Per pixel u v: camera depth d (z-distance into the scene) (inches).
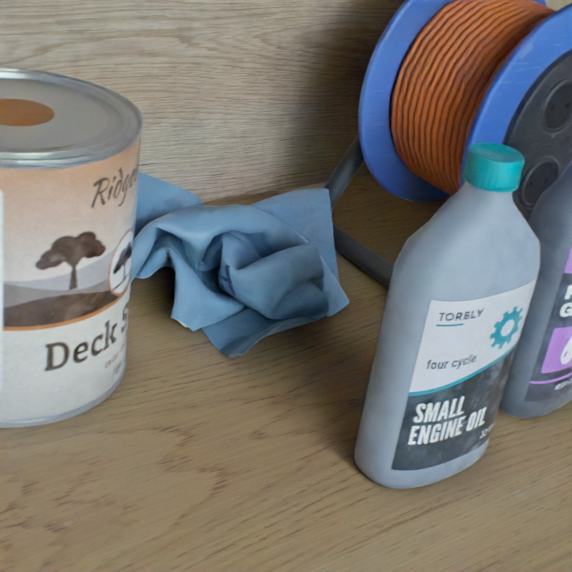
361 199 42.01
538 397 29.27
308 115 41.95
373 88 34.96
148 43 35.85
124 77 35.92
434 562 24.10
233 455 26.50
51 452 25.60
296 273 31.44
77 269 24.79
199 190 40.38
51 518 23.59
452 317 23.58
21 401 25.91
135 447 26.22
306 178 43.59
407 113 35.07
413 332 23.82
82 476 24.99
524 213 34.24
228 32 37.64
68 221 23.95
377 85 35.00
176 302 30.46
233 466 26.11
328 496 25.62
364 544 24.29
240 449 26.75
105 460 25.62
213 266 32.79
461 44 33.57
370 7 41.18
